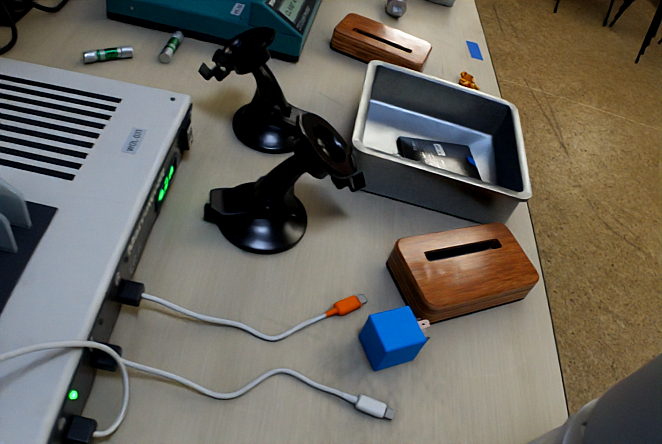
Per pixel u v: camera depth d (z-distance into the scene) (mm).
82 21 590
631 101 2894
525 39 3062
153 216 408
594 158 2365
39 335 286
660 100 3028
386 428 357
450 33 780
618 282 1851
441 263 431
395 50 646
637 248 2009
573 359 1573
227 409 340
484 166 572
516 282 437
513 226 524
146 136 413
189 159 480
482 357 413
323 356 383
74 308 303
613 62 3213
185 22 597
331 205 484
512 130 552
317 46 662
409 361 396
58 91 424
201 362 357
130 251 359
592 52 3223
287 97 576
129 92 443
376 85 588
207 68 493
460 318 434
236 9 609
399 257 429
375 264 451
